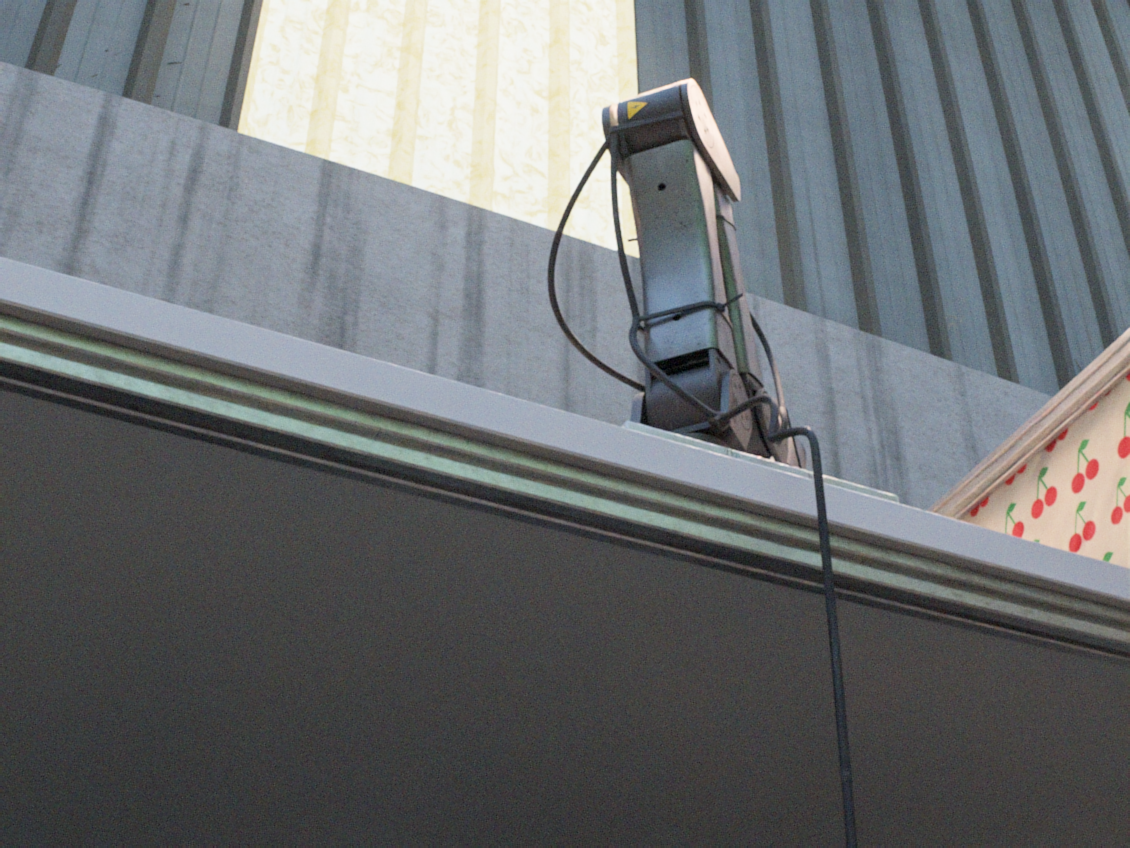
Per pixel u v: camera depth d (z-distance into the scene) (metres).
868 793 1.403
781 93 4.260
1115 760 1.360
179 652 1.187
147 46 3.319
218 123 3.328
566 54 3.903
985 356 4.042
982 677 1.222
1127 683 1.237
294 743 1.315
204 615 1.141
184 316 0.908
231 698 1.249
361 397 0.933
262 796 1.408
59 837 1.507
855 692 1.239
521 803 1.413
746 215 3.915
